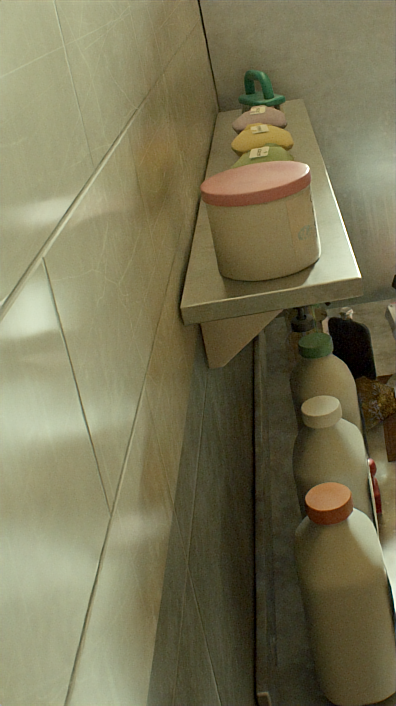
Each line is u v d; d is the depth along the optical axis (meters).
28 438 0.358
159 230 0.782
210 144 1.466
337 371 1.253
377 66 1.799
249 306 0.808
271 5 1.757
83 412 0.444
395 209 1.889
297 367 1.292
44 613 0.343
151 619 0.512
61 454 0.398
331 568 0.884
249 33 1.771
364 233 1.902
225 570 0.831
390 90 1.814
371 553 0.898
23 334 0.374
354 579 0.878
